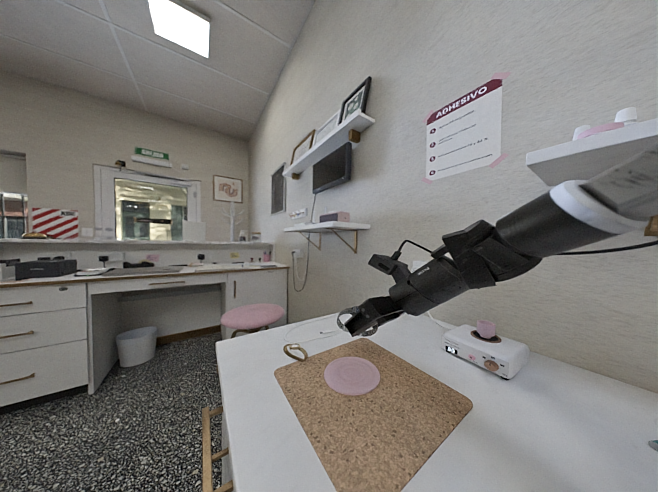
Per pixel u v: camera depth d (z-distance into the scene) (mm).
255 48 1515
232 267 1371
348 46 937
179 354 1375
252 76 1773
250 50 1531
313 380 316
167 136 2389
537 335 413
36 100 1843
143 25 1364
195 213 2604
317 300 1196
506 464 201
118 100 2104
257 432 231
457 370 350
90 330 1001
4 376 853
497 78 466
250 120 2418
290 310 1560
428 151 608
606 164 285
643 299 314
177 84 1875
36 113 1847
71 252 1230
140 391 1035
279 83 1758
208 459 252
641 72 314
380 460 201
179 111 2269
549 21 397
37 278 949
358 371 337
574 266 372
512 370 320
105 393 1018
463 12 527
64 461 705
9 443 764
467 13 519
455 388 306
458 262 202
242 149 2871
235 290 1336
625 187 112
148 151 2297
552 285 395
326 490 178
